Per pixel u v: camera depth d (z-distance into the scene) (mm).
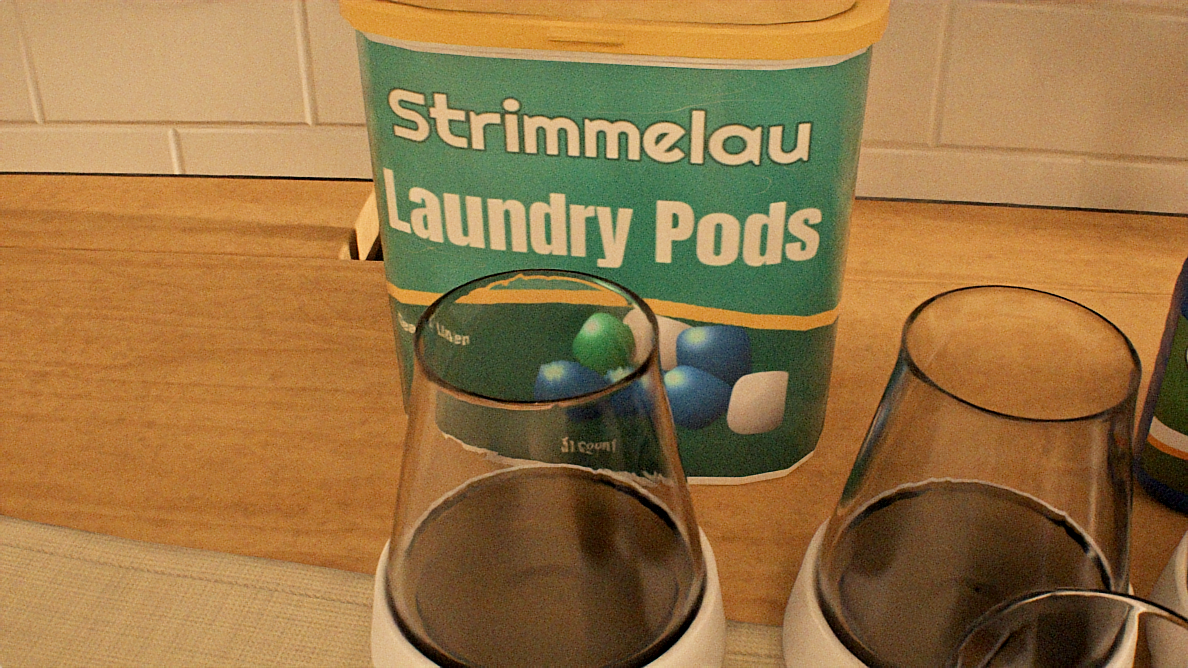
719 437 433
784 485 446
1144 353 513
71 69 630
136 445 466
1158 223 609
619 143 379
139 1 608
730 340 412
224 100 633
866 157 618
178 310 546
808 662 329
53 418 479
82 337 528
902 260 578
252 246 593
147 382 500
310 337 527
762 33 353
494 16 363
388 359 514
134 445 466
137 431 473
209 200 633
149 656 376
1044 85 590
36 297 556
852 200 412
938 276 566
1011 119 600
